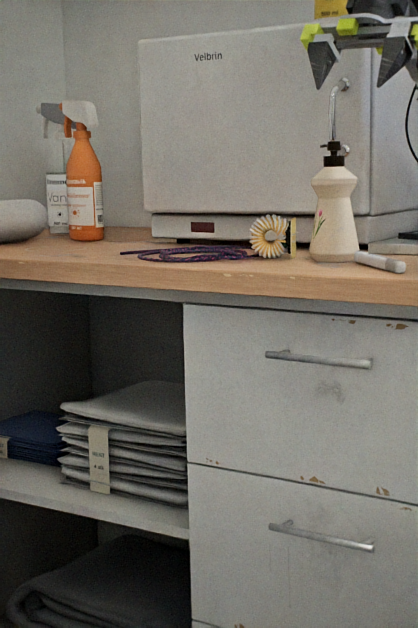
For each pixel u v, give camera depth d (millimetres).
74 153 2027
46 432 2119
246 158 1765
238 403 1569
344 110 1653
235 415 1575
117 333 2431
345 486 1485
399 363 1412
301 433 1514
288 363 1510
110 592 1992
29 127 2341
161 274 1569
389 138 1713
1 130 2272
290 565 1556
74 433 1894
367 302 1384
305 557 1539
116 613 1894
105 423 1859
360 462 1466
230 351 1564
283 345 1511
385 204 1718
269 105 1727
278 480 1548
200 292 1581
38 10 2345
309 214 1720
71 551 2474
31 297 2309
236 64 1752
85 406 1896
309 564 1537
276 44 1706
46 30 2368
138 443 1834
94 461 1862
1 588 2295
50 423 2187
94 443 1857
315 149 1691
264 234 1634
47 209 2194
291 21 2083
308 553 1535
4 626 2248
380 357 1427
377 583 1478
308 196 1709
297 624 1563
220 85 1775
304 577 1545
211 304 1589
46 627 1993
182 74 1815
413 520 1433
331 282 1409
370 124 1667
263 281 1469
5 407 2266
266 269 1501
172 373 2356
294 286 1442
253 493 1576
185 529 1686
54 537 2422
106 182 2400
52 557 2422
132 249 1842
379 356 1428
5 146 2285
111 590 2000
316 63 1345
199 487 1632
